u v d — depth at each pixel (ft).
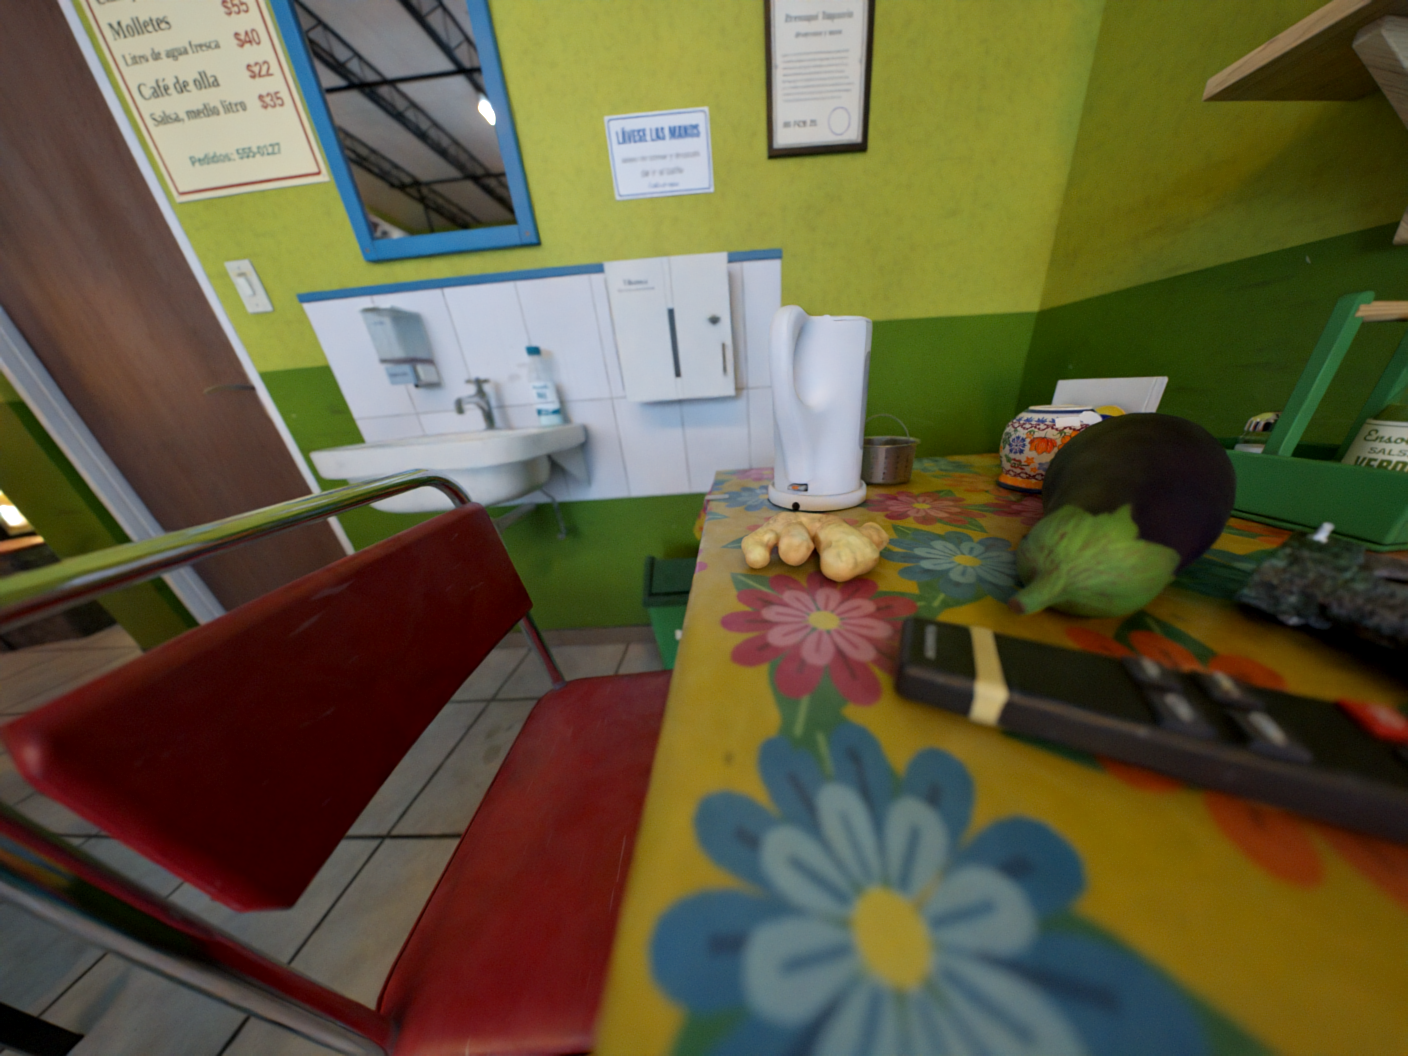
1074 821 0.375
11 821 0.453
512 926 1.019
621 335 2.741
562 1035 0.839
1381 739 0.355
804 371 1.219
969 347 3.149
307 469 3.672
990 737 0.473
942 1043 0.252
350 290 2.927
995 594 0.783
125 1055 1.660
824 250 2.859
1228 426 1.863
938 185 2.681
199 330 3.300
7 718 3.891
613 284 2.601
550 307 3.003
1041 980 0.275
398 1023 0.863
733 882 0.350
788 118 2.519
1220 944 0.282
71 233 2.959
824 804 0.411
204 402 3.576
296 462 3.847
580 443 3.264
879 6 2.283
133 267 3.078
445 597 1.203
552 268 2.876
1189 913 0.301
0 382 3.268
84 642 5.353
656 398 2.935
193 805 0.570
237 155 2.569
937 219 2.770
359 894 2.272
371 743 0.883
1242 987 0.259
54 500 3.730
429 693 1.078
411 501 2.446
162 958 0.553
